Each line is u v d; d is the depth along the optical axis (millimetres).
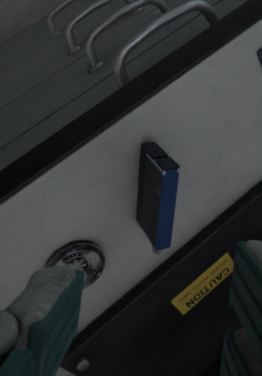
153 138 256
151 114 248
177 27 408
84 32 586
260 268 80
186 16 425
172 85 248
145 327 310
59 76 458
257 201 322
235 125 291
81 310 283
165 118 255
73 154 231
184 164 280
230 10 377
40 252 245
